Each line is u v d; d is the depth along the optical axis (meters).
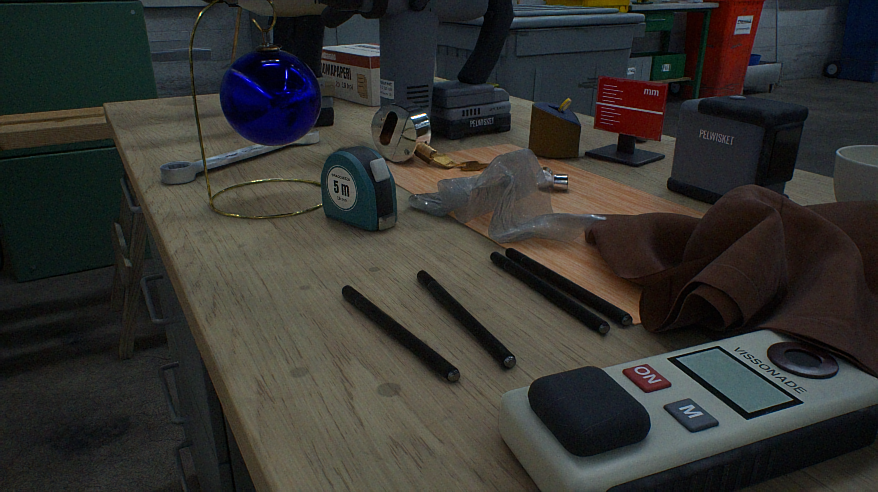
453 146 0.903
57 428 1.734
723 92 6.105
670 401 0.311
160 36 4.165
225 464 0.906
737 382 0.324
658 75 5.916
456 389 0.372
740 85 6.186
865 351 0.379
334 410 0.354
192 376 0.999
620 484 0.268
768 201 0.470
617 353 0.407
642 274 0.483
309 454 0.321
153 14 4.104
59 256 2.594
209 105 1.198
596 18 1.951
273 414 0.351
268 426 0.341
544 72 1.950
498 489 0.299
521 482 0.303
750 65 6.495
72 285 2.540
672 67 5.969
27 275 2.561
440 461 0.316
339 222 0.625
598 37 1.989
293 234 0.596
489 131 0.990
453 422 0.344
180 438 1.695
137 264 1.965
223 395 0.395
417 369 0.391
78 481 1.551
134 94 2.530
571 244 0.568
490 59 0.954
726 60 5.955
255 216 0.633
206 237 0.590
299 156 0.855
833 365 0.336
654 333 0.429
